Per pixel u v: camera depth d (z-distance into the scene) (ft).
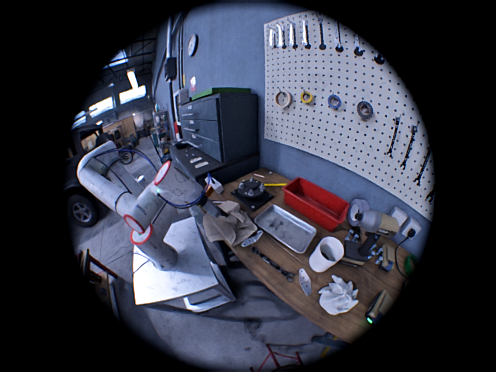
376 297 0.594
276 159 2.805
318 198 2.028
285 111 2.053
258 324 2.235
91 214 3.834
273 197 2.240
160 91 11.786
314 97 1.532
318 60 1.113
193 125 3.073
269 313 2.515
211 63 2.851
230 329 2.088
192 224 2.210
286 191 1.892
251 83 2.312
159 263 1.342
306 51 1.132
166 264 1.408
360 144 1.315
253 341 1.774
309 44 1.012
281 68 1.620
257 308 2.672
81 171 0.616
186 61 3.908
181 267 1.518
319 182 2.194
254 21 1.216
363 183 1.509
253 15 1.102
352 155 1.519
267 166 3.116
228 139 2.420
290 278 1.132
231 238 1.536
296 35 1.019
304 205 1.760
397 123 0.693
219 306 2.690
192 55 3.283
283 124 2.220
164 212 1.585
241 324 2.241
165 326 1.748
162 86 9.935
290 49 1.272
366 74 0.741
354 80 0.949
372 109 0.904
